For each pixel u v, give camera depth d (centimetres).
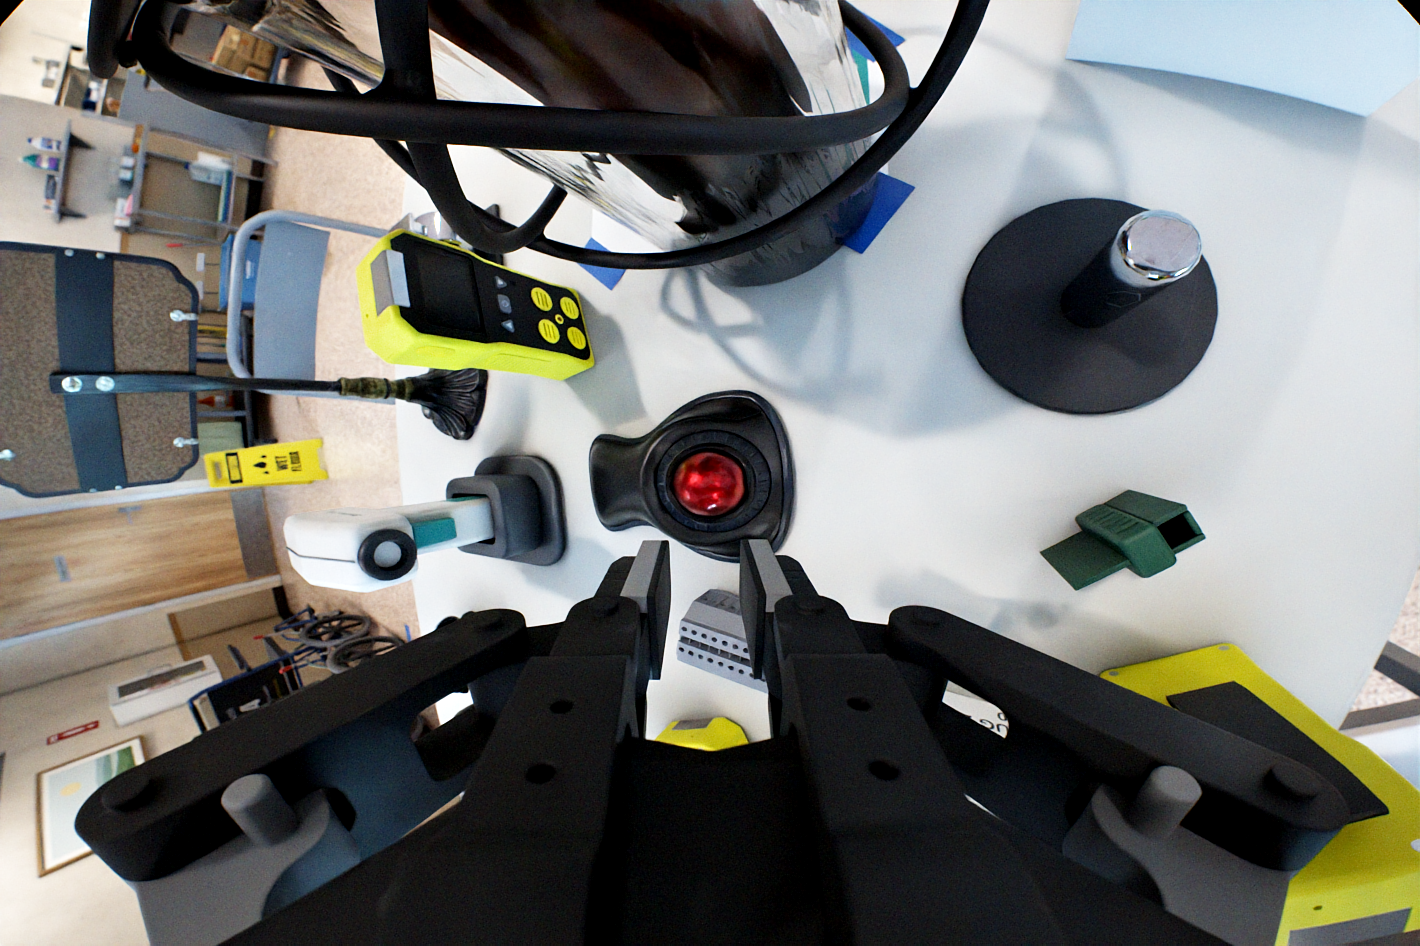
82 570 196.7
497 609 7.1
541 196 28.0
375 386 28.9
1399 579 10.7
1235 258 12.3
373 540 18.9
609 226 25.8
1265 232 11.4
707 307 24.0
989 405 18.5
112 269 13.1
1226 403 13.8
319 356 209.5
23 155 110.3
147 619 235.7
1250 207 11.4
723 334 23.9
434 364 20.6
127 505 220.8
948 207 17.4
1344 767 6.6
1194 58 10.0
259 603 313.4
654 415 27.0
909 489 21.0
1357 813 5.4
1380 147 7.7
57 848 88.3
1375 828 5.2
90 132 136.7
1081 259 15.0
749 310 22.9
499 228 16.5
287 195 217.3
